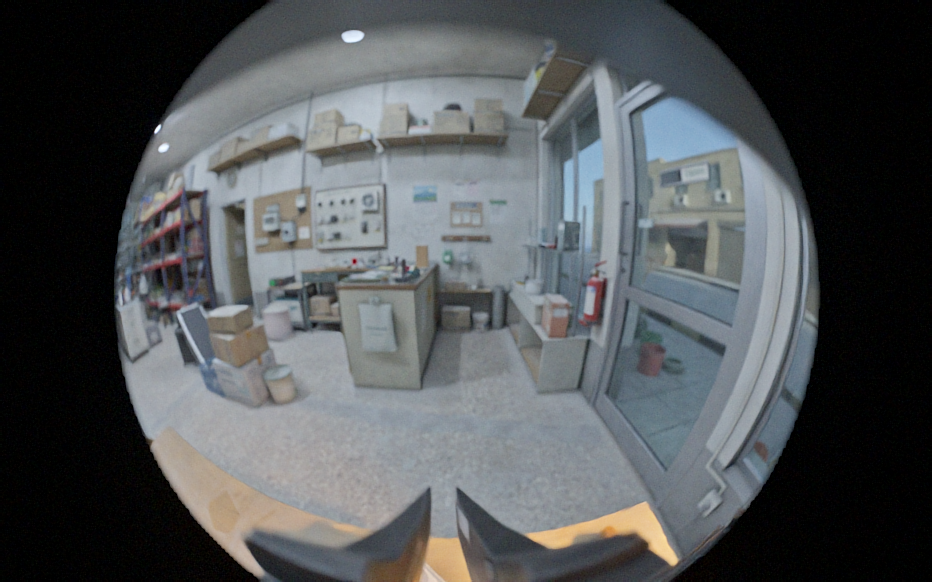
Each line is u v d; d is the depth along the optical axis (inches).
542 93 68.21
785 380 10.18
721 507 10.74
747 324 17.86
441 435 52.74
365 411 59.26
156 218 86.78
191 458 7.66
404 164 107.10
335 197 107.76
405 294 63.45
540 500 34.48
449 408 62.89
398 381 69.89
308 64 68.18
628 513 9.00
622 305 50.41
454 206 112.34
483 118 92.51
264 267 117.22
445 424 56.58
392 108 90.41
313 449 43.08
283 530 7.01
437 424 56.48
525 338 96.08
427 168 107.91
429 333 91.73
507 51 78.24
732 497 9.74
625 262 49.01
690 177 27.18
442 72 94.79
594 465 40.71
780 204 9.78
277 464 35.71
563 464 42.47
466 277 121.02
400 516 2.31
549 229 109.76
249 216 109.32
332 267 102.25
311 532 7.74
